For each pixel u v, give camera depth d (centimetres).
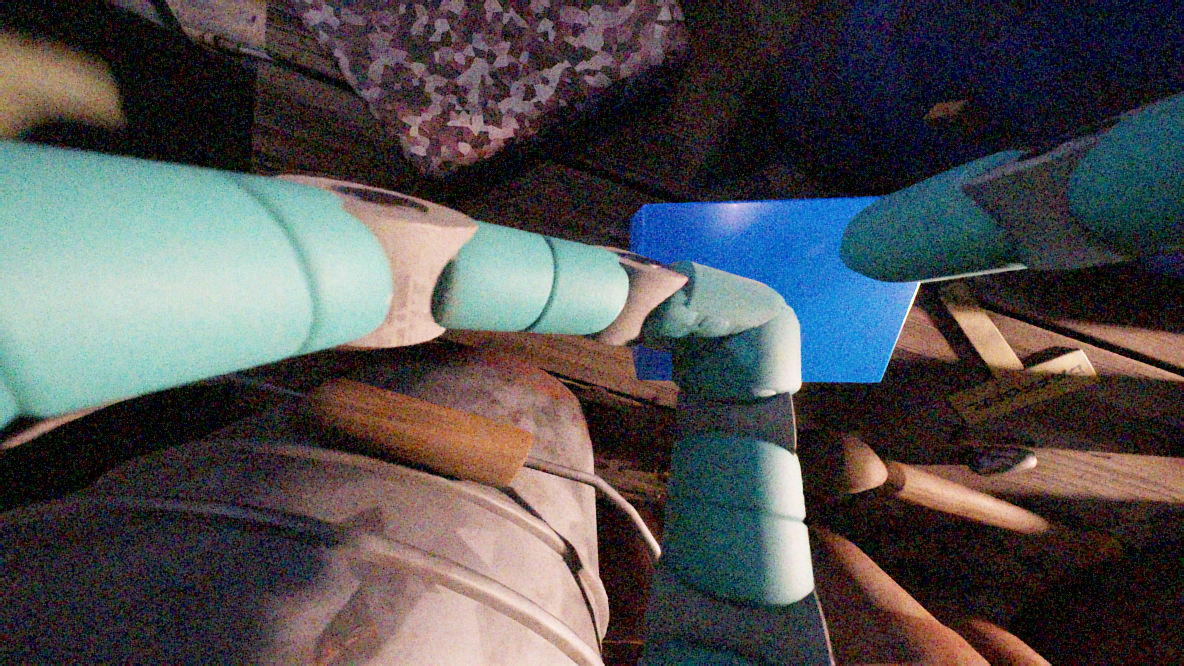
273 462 8.9
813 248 9.9
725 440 6.0
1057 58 6.4
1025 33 6.3
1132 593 22.7
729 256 10.1
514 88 12.2
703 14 13.3
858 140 11.6
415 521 8.2
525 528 9.8
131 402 22.5
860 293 10.3
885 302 10.4
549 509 11.3
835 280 10.2
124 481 8.5
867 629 15.9
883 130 10.4
